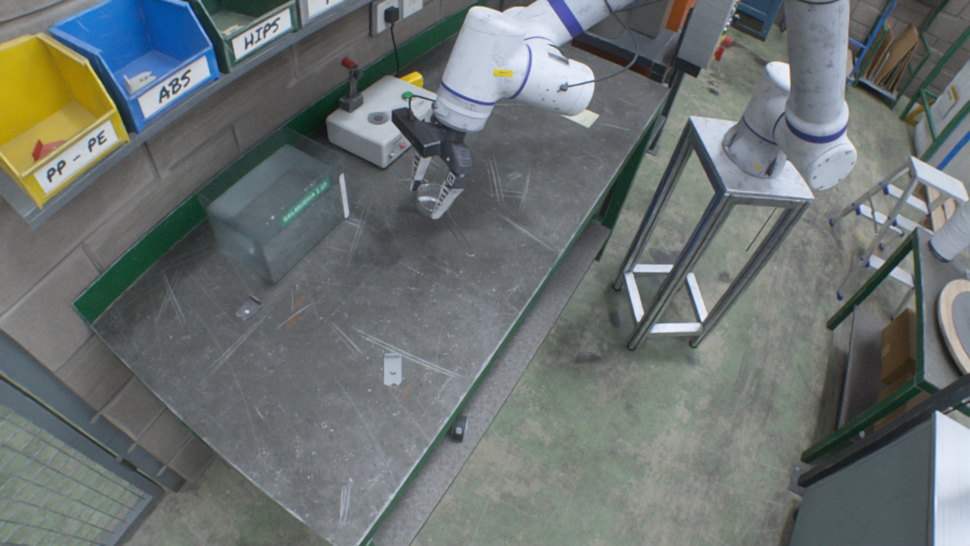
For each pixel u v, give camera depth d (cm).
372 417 86.1
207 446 139.0
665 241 236.1
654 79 169.0
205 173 103.0
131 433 113.6
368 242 108.0
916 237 160.2
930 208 208.5
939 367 123.7
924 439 108.5
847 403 169.4
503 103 141.8
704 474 171.8
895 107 375.6
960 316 131.2
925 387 122.4
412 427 85.9
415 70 147.9
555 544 154.1
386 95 125.2
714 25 143.7
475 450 170.5
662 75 166.4
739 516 162.9
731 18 155.7
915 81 382.9
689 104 310.4
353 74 111.8
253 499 151.2
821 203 270.5
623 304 212.4
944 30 343.3
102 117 53.7
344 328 95.5
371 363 92.0
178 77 61.9
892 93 362.8
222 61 68.8
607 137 137.9
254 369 88.4
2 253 66.0
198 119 93.9
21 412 83.4
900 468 112.5
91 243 82.5
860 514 119.3
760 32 391.1
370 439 83.8
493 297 103.2
